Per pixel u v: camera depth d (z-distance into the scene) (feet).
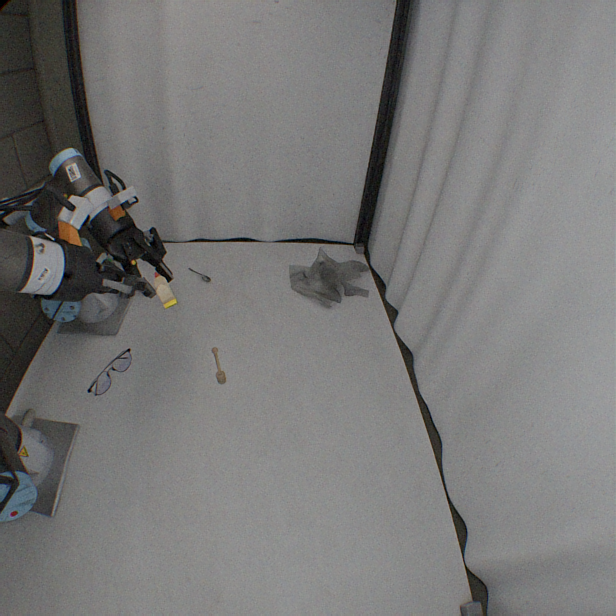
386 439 1.849
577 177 0.821
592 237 0.805
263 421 1.870
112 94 2.073
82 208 0.906
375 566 1.274
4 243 0.634
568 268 0.931
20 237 0.707
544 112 0.891
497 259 1.325
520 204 1.133
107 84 1.994
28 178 2.595
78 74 1.775
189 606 1.027
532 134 0.991
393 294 2.767
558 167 0.902
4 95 1.819
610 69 0.544
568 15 0.595
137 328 2.312
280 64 2.154
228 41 1.969
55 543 1.067
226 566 1.213
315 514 1.474
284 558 1.282
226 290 2.766
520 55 0.939
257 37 1.993
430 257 1.988
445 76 1.551
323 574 1.235
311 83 2.329
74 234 0.926
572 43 0.638
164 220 3.141
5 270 0.649
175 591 1.069
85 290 0.996
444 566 1.263
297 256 3.288
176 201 2.967
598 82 0.611
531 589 0.855
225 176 2.903
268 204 3.132
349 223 3.445
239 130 2.607
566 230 0.918
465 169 1.515
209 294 2.703
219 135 2.584
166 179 2.794
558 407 0.905
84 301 2.131
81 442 1.548
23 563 0.912
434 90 1.791
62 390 1.782
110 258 1.411
